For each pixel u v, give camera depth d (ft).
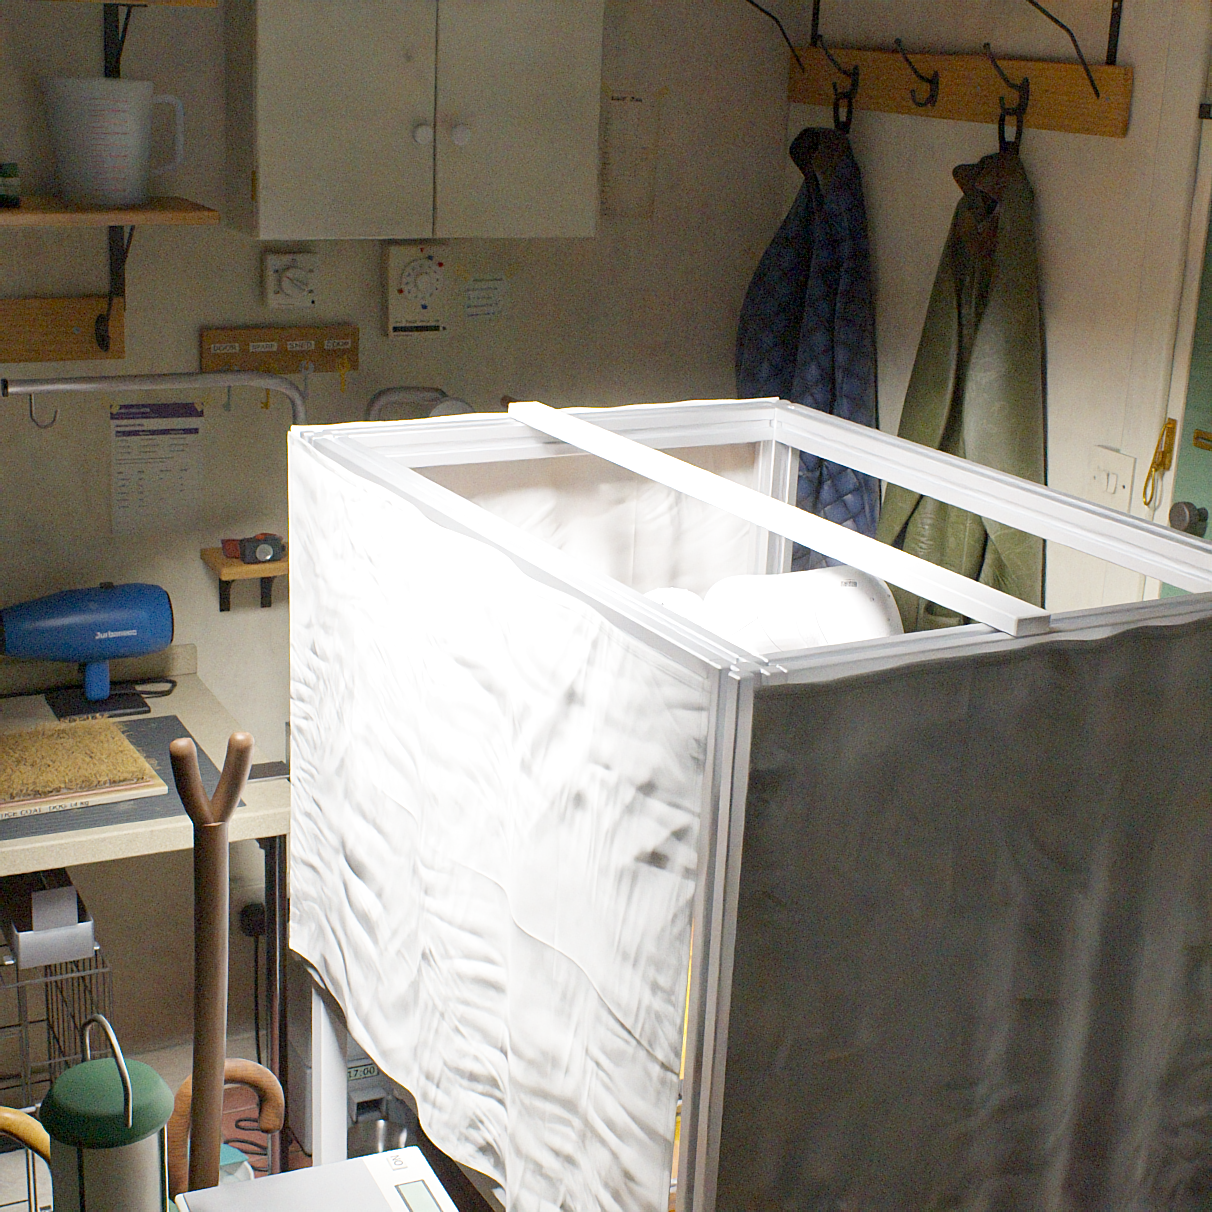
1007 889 4.934
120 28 9.313
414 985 6.217
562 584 5.114
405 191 9.614
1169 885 5.258
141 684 10.161
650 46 10.596
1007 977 5.044
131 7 8.921
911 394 9.629
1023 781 4.868
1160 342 8.480
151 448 9.947
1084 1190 5.459
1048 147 9.122
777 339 10.635
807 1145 4.771
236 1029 11.124
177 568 10.199
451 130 9.557
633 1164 4.868
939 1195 5.131
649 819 4.640
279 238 9.395
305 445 6.586
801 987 4.619
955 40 9.672
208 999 5.049
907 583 5.142
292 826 7.148
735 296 11.276
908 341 10.265
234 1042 11.081
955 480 6.650
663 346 11.153
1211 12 8.052
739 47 10.843
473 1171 6.150
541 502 7.371
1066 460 9.215
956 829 4.786
